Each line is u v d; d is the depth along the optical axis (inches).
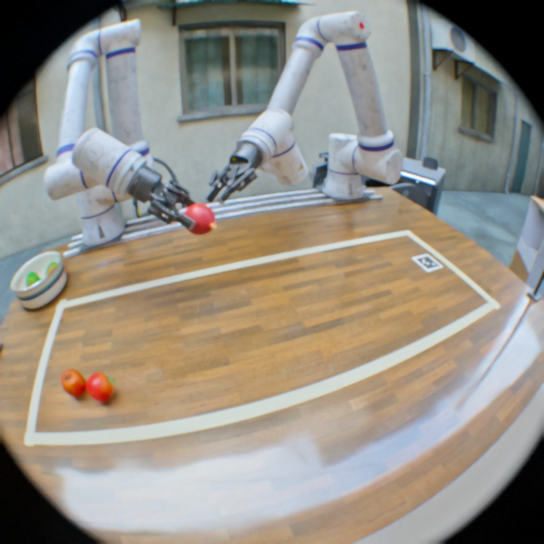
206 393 20.16
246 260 34.94
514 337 21.79
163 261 35.44
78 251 38.24
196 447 16.41
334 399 19.47
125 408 18.45
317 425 17.81
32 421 15.37
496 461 7.55
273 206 46.72
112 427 16.88
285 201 49.33
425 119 128.02
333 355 22.91
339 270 32.77
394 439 16.14
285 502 13.22
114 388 19.87
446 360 21.16
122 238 40.17
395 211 47.53
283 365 22.32
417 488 12.64
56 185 21.01
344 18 22.30
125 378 20.82
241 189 24.73
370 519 11.52
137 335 24.94
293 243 38.04
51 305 28.30
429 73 108.71
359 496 13.06
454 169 158.21
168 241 39.84
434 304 27.26
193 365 22.34
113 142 18.95
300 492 13.76
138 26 22.07
